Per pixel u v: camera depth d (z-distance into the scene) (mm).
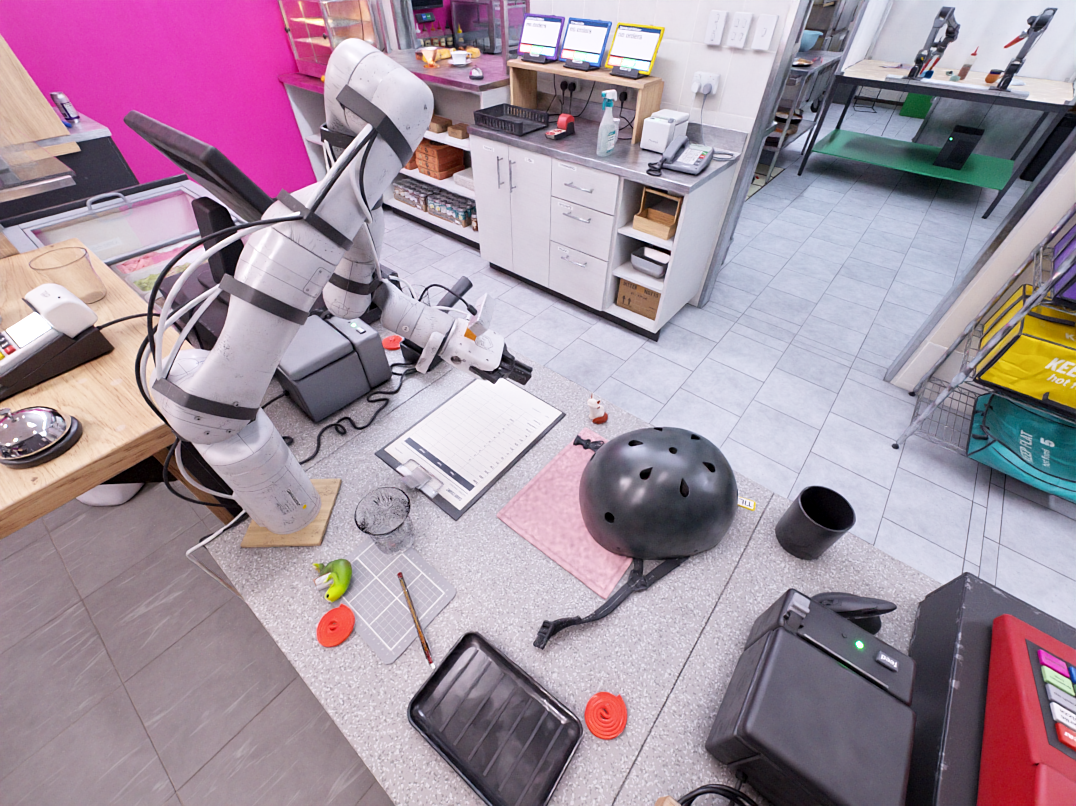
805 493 704
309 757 1252
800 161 4777
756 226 3656
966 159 3892
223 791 1200
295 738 1281
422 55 2904
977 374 1671
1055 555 1688
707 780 524
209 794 1196
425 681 579
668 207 2450
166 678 1383
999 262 1822
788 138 4292
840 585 686
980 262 1856
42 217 1618
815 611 531
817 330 2668
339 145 543
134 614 1513
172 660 1417
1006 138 4291
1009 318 1697
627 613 655
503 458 844
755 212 3848
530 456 854
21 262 900
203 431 519
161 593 1563
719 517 670
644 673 601
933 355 2148
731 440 2068
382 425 906
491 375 801
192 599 1549
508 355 849
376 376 957
